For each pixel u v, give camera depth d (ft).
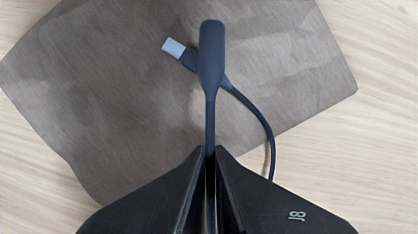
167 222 0.191
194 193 0.258
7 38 0.640
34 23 0.625
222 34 0.405
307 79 0.631
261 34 0.591
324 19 0.595
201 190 0.324
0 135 0.778
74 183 0.845
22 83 0.680
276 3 0.562
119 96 0.677
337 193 0.836
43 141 0.779
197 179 0.284
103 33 0.620
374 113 0.713
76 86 0.667
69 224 0.940
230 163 0.323
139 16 0.615
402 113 0.711
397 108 0.705
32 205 0.910
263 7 0.563
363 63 0.655
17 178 0.855
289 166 0.791
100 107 0.698
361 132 0.739
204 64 0.385
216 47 0.393
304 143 0.757
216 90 0.391
